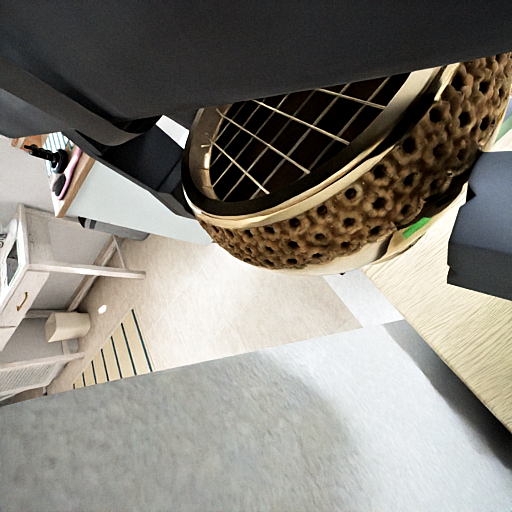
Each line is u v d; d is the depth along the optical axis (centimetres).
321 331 126.8
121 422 7.6
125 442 7.3
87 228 212.1
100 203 113.4
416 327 30.1
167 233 144.6
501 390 25.5
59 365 249.6
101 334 238.5
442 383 34.0
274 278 146.5
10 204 179.9
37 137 158.8
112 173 107.3
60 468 6.2
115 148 8.7
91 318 253.7
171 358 181.8
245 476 8.8
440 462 18.6
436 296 29.5
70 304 265.9
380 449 15.0
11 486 5.7
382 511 11.9
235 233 5.4
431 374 33.6
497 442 31.4
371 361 23.4
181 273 190.9
